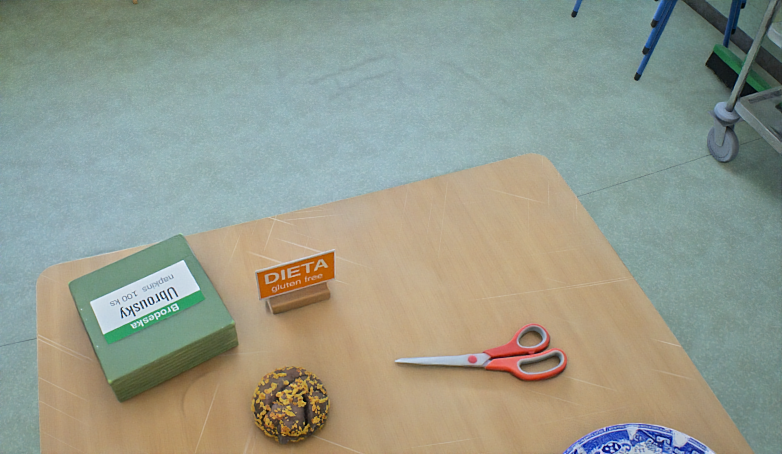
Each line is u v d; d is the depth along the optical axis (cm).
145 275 87.7
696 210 195.8
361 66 253.1
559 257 94.3
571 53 256.0
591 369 81.1
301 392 76.6
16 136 229.8
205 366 83.7
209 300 84.7
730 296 172.4
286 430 74.0
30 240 195.6
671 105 232.0
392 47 261.4
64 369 83.3
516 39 263.5
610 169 210.2
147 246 98.2
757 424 145.0
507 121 228.5
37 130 231.9
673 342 82.9
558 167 211.8
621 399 77.7
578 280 91.2
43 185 212.2
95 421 78.0
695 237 188.2
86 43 270.0
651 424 75.0
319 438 76.3
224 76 251.0
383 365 83.2
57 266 95.6
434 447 74.9
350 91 242.6
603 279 91.1
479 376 81.4
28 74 256.1
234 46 264.8
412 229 99.3
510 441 74.9
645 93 237.3
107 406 79.6
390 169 213.7
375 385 81.2
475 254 95.5
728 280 176.3
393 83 245.2
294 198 206.0
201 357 83.2
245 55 260.2
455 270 93.6
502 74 247.4
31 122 235.1
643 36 263.6
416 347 84.9
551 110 232.0
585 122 226.9
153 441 76.2
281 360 84.1
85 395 80.6
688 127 223.3
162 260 89.5
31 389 159.9
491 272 93.0
